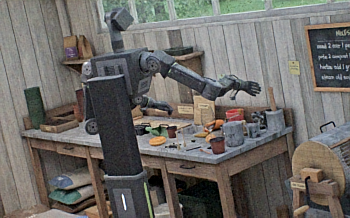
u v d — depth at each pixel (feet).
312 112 12.752
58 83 18.656
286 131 12.966
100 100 11.499
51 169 18.603
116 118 11.423
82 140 15.433
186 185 15.498
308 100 12.752
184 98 15.651
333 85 12.153
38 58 18.271
